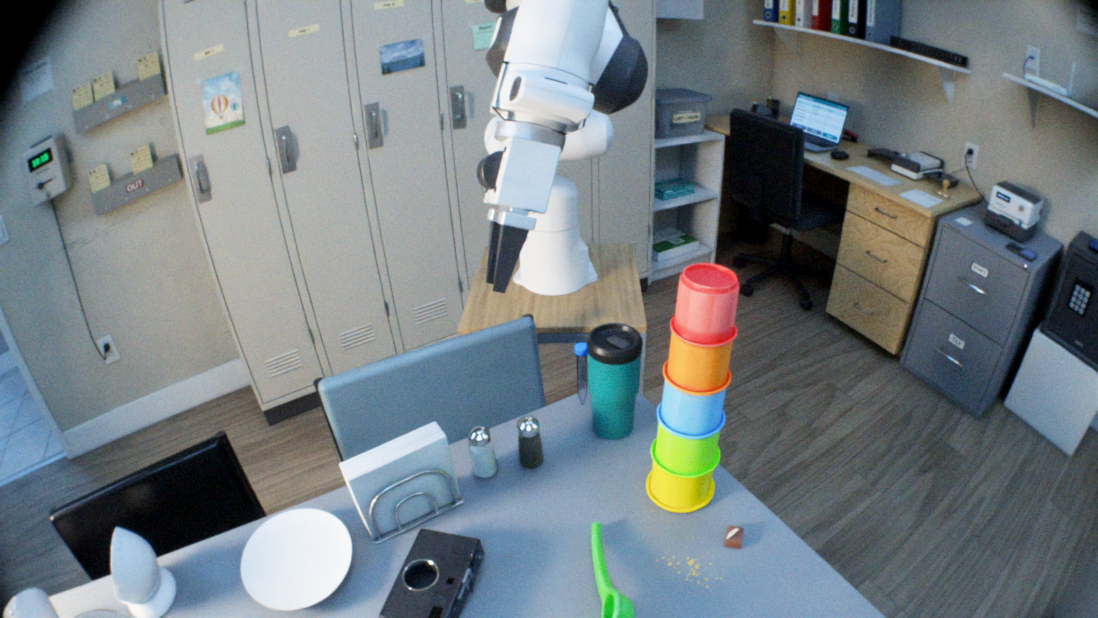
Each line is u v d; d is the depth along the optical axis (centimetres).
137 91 137.6
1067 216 171.5
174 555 70.3
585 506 81.2
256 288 174.9
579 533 77.3
